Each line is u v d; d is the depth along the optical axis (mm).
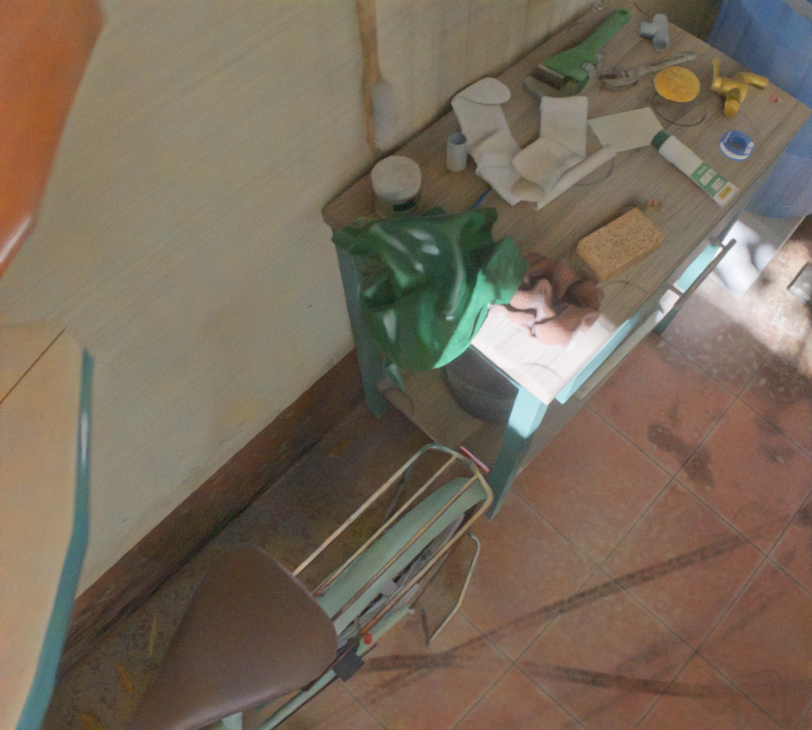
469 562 1577
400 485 1105
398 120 1019
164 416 1082
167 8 597
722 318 1836
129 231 760
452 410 1502
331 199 1032
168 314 919
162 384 1019
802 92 1252
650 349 1799
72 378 323
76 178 653
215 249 903
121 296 822
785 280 1887
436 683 1465
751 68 1305
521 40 1120
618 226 939
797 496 1623
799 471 1650
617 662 1474
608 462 1672
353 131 955
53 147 177
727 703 1426
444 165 1024
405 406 1508
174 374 1026
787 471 1651
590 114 1067
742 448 1679
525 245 961
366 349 1364
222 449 1323
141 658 1487
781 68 1244
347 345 1443
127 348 898
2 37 171
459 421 1492
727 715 1415
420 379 1534
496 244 858
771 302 1857
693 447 1683
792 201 1522
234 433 1316
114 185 697
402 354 920
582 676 1464
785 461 1662
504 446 1154
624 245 925
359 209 991
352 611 1045
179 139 724
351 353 1487
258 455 1476
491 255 856
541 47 1136
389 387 1527
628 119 1061
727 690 1438
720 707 1423
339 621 1048
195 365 1054
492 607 1533
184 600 1544
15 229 155
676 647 1483
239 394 1227
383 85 859
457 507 1161
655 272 940
